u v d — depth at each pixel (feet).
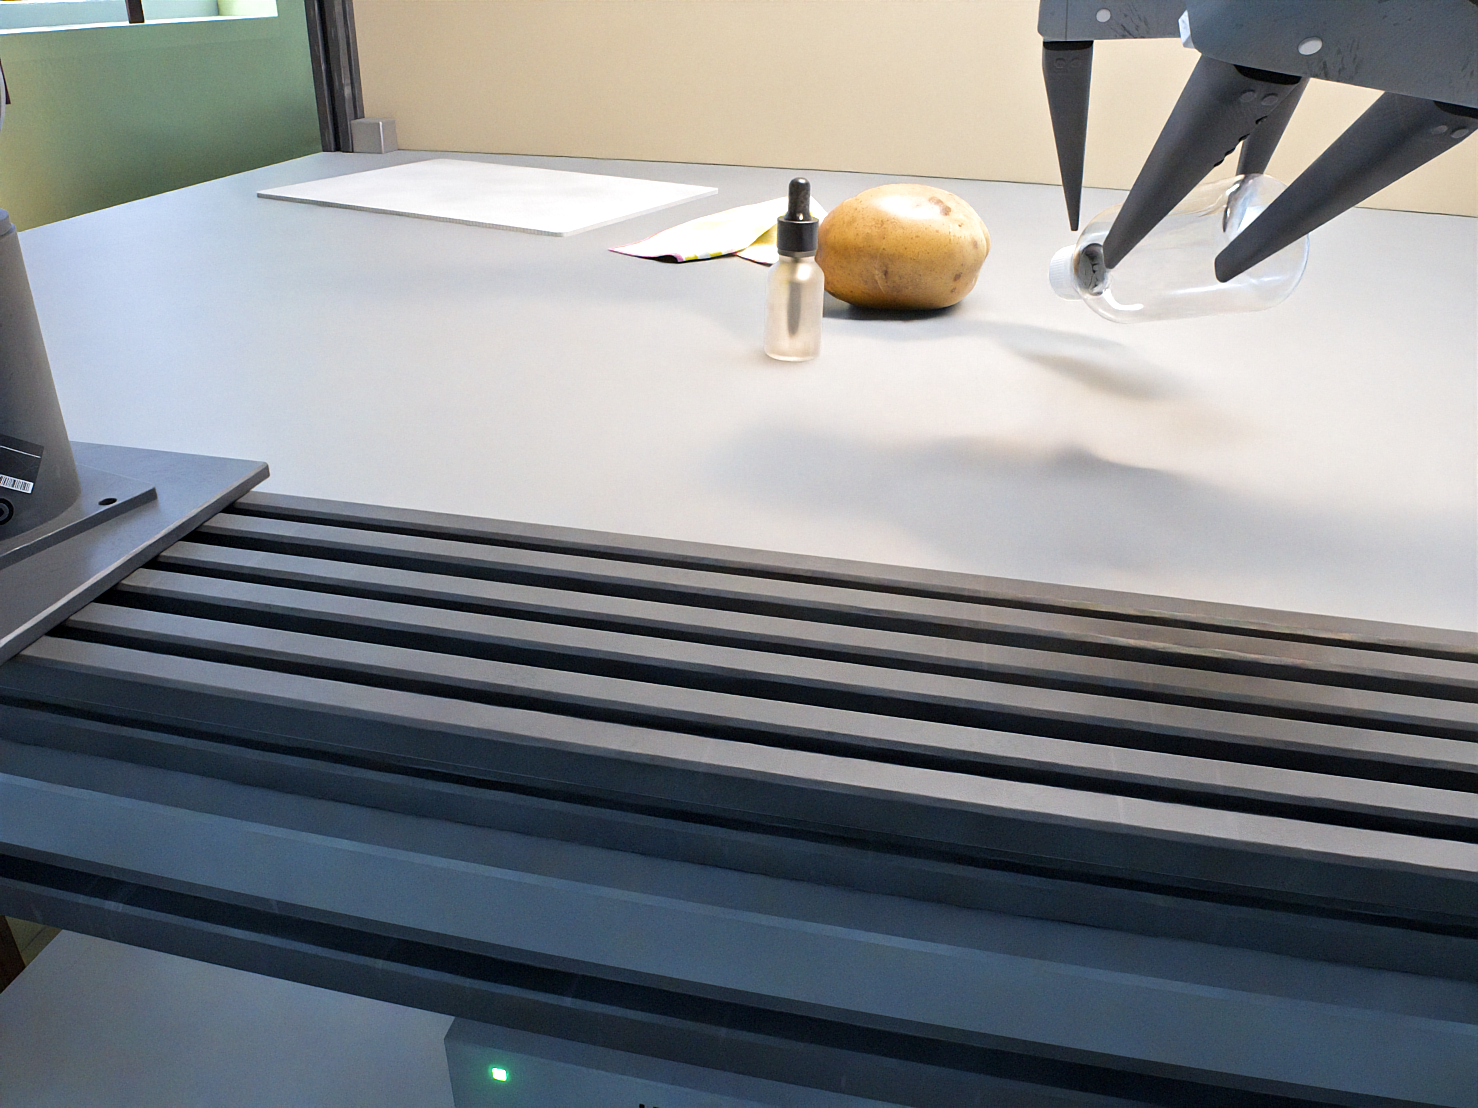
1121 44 3.625
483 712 0.853
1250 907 0.765
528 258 2.656
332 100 4.157
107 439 1.590
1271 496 1.501
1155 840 0.750
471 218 3.015
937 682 0.904
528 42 4.015
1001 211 3.370
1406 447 1.682
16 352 0.991
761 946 0.816
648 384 1.850
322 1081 2.848
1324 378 1.979
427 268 2.549
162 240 2.788
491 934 0.872
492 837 0.873
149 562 1.071
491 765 0.844
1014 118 3.797
